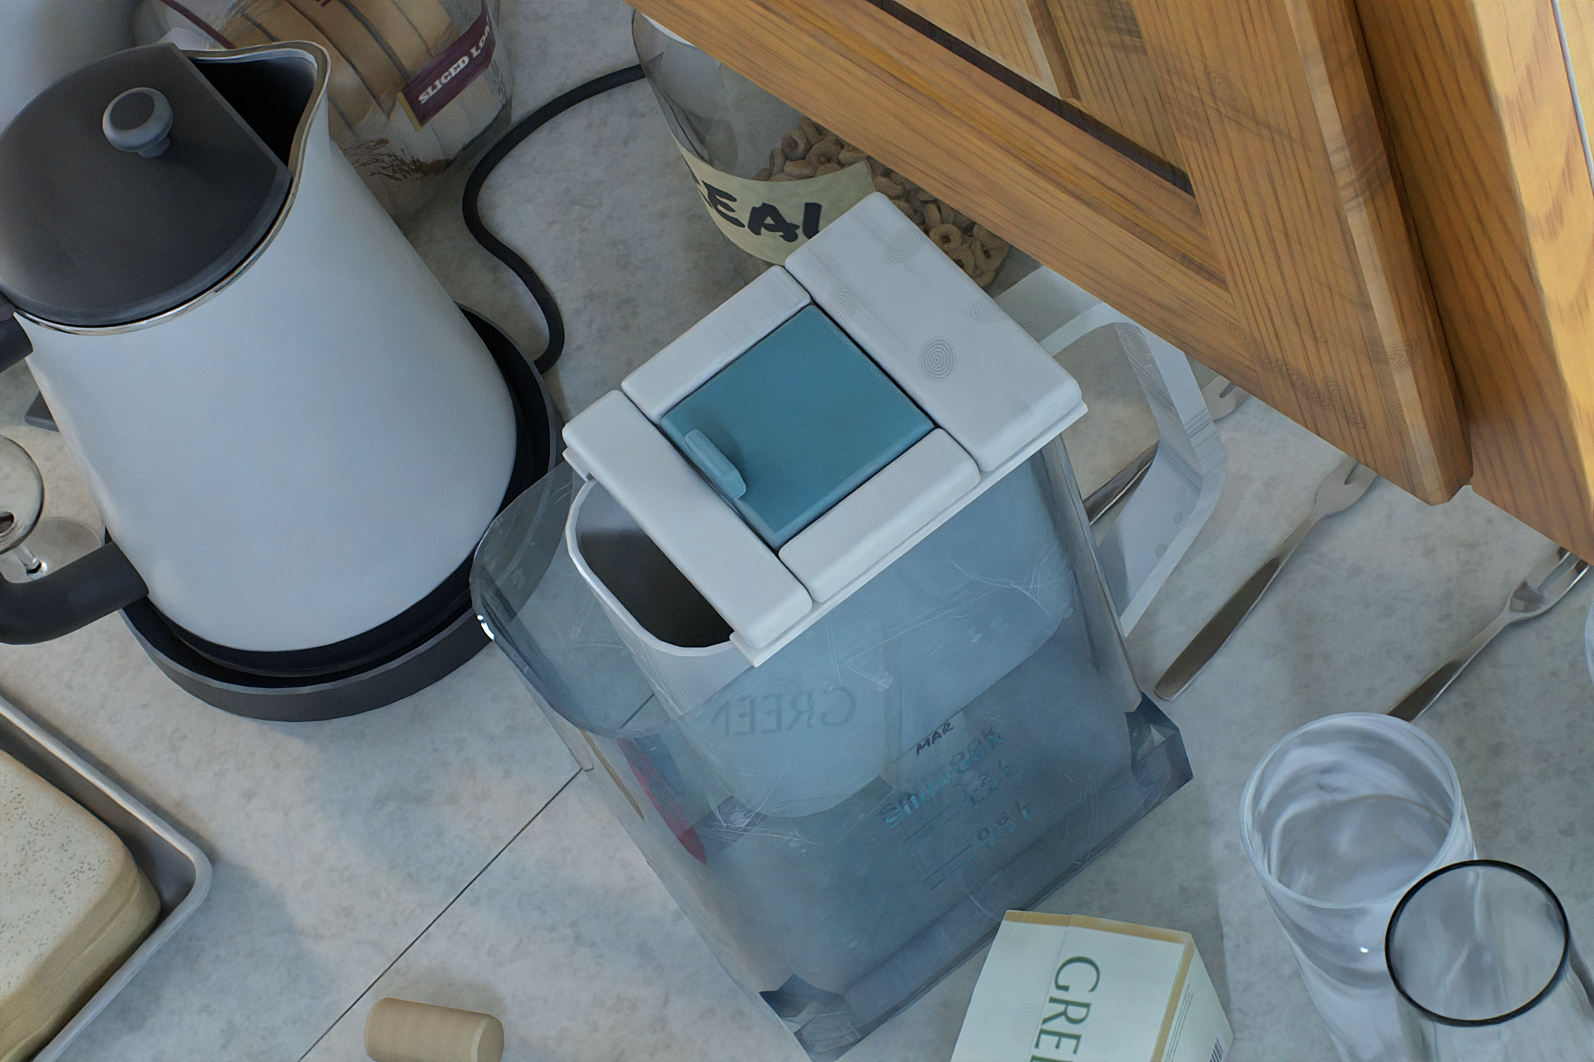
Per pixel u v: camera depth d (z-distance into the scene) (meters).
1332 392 0.956
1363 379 0.938
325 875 1.693
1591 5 0.857
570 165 1.846
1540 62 0.853
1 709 1.750
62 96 1.630
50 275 1.585
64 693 1.769
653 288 1.801
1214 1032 1.539
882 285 1.455
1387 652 1.626
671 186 1.826
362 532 1.672
